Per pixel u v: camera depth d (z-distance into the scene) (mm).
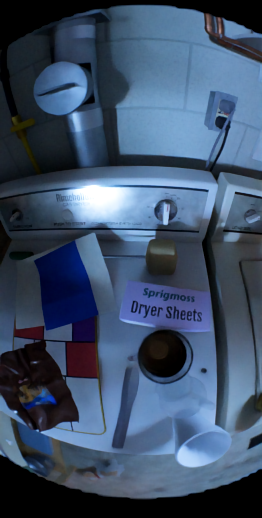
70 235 425
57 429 171
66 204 359
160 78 227
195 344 298
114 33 104
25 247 430
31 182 335
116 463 422
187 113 305
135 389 247
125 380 258
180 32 96
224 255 419
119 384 253
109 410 219
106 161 380
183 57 167
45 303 336
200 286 371
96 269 377
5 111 229
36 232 416
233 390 232
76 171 346
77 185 329
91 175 331
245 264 402
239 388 232
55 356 273
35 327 304
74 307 337
